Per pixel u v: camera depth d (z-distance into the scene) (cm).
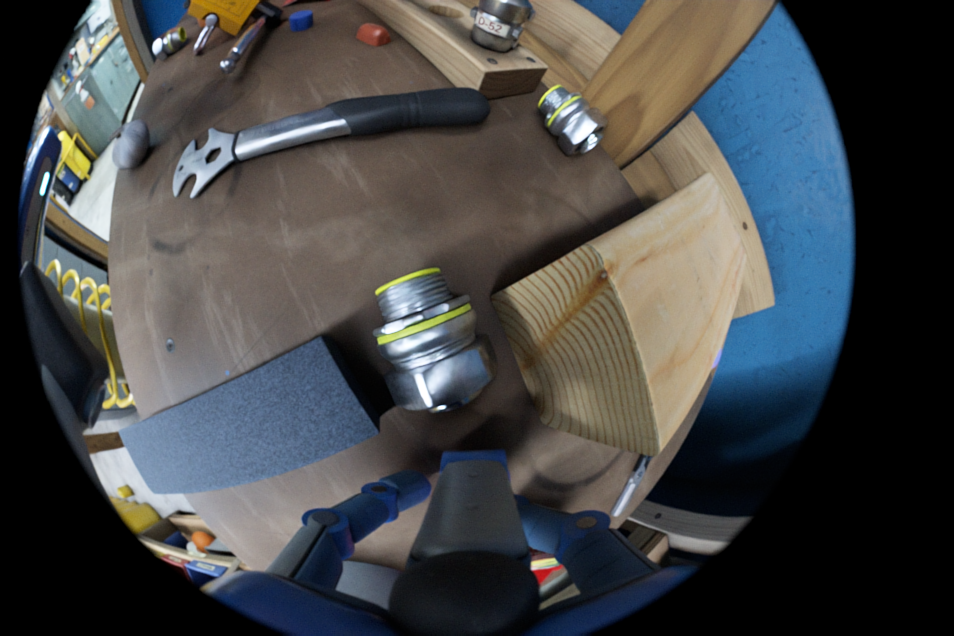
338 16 24.3
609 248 7.0
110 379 15.0
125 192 11.4
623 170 22.7
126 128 9.3
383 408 11.7
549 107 19.4
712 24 6.1
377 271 14.3
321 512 5.2
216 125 15.5
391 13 22.3
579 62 29.1
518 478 11.1
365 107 15.0
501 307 13.8
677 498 23.4
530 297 10.9
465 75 19.3
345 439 8.7
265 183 14.8
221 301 11.7
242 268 12.7
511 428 12.4
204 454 6.2
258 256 13.1
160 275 10.8
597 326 7.4
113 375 14.7
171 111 15.1
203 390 9.4
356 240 14.7
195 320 10.8
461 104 15.9
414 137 18.2
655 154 26.2
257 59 19.2
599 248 6.9
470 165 18.2
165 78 16.5
